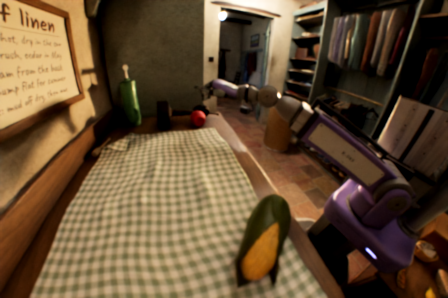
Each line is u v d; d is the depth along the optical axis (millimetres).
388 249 235
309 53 2116
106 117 485
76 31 284
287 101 373
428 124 232
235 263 169
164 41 496
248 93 418
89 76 394
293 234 205
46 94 214
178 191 283
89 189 257
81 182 272
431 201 209
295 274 149
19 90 148
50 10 170
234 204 262
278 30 1954
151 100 615
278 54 2191
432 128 224
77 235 167
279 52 2174
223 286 142
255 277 124
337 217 391
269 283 143
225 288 140
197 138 476
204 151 409
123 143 405
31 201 153
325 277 138
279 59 2244
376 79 1169
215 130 531
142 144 428
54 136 251
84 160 336
